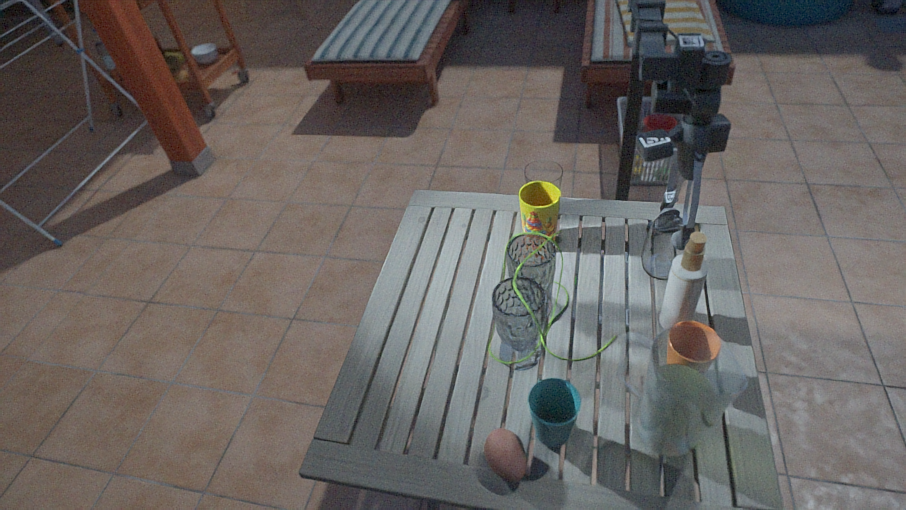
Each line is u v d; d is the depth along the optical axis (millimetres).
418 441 857
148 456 1671
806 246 1994
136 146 3039
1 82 3928
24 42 4490
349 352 992
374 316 1046
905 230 1998
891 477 1401
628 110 1448
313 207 2467
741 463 777
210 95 3390
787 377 1633
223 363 1896
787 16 3208
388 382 940
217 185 2675
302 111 3111
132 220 2547
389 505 1491
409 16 2964
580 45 3336
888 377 1597
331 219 2393
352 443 866
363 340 1008
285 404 1753
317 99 3194
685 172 881
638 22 844
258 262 2246
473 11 3893
